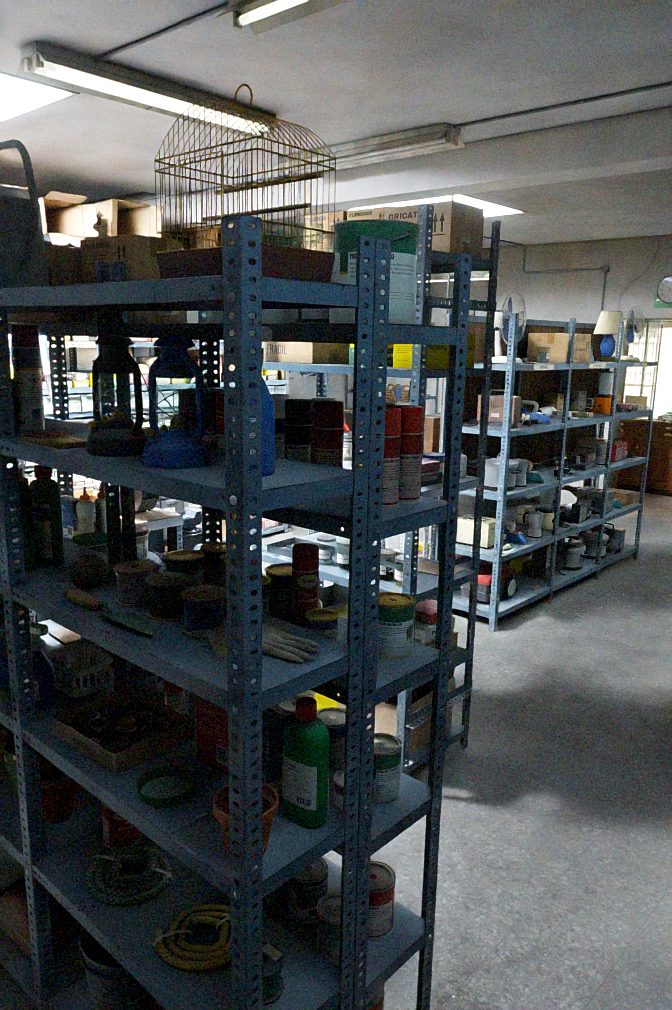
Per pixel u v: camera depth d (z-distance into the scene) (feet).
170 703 6.614
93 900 5.933
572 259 26.872
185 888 6.084
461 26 8.686
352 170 15.557
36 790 6.717
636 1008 7.076
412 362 9.215
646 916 8.218
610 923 8.108
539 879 8.750
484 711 12.699
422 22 8.599
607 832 9.618
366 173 15.332
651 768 11.094
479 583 16.557
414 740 10.720
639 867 8.986
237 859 4.285
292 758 4.823
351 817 4.991
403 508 5.056
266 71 10.291
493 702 13.023
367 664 4.795
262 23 8.180
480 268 10.222
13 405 5.590
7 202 5.738
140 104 11.092
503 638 15.845
